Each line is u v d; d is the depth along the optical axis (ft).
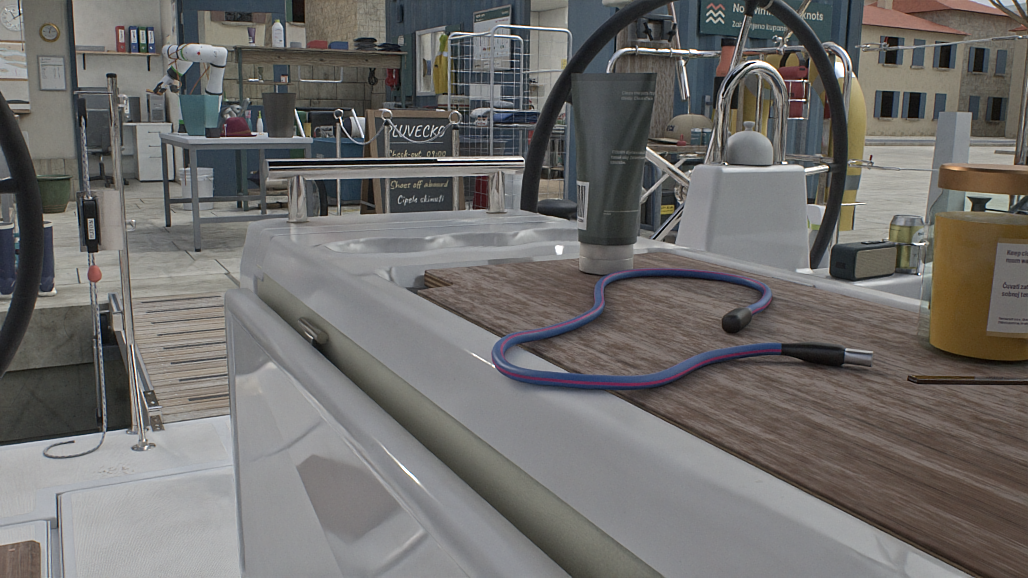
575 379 1.368
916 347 1.691
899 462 1.123
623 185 2.326
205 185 25.930
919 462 1.123
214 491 6.982
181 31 28.627
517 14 28.463
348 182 19.666
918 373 1.518
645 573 1.101
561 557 1.292
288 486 2.422
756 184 5.454
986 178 1.517
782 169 5.557
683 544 1.038
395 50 27.206
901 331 1.817
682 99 10.631
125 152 36.141
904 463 1.119
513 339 1.603
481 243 3.062
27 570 5.551
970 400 1.374
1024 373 1.525
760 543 0.945
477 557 1.263
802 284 2.310
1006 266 1.515
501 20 29.391
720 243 5.357
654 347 1.664
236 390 3.049
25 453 7.643
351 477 1.856
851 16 25.820
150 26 36.205
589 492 1.210
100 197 7.685
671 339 1.724
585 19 23.734
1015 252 1.507
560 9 40.737
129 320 7.994
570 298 2.089
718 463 1.093
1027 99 7.175
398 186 18.703
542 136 5.305
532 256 2.633
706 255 2.706
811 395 1.390
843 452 1.155
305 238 2.924
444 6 33.476
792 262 5.657
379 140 18.576
